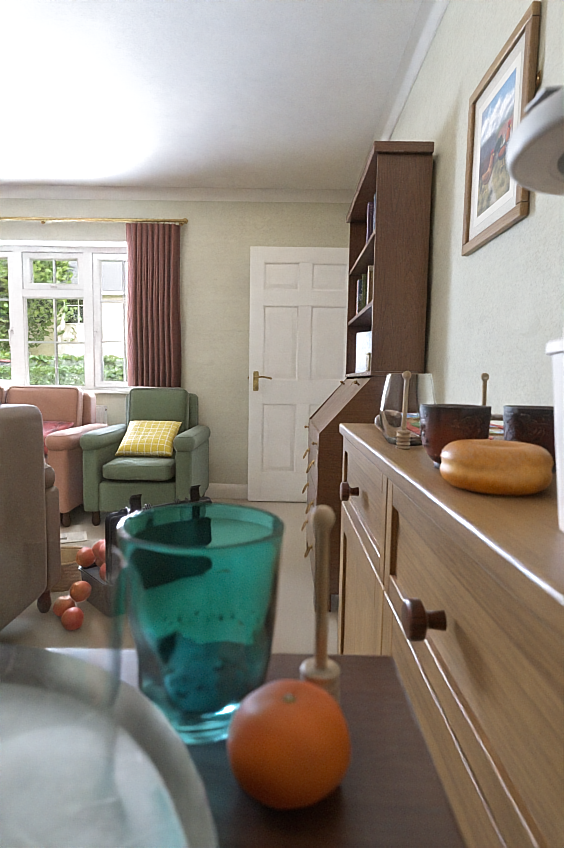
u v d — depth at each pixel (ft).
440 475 1.660
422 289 6.456
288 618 6.690
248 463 12.957
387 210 6.368
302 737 0.643
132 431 11.246
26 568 5.840
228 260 12.901
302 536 10.239
